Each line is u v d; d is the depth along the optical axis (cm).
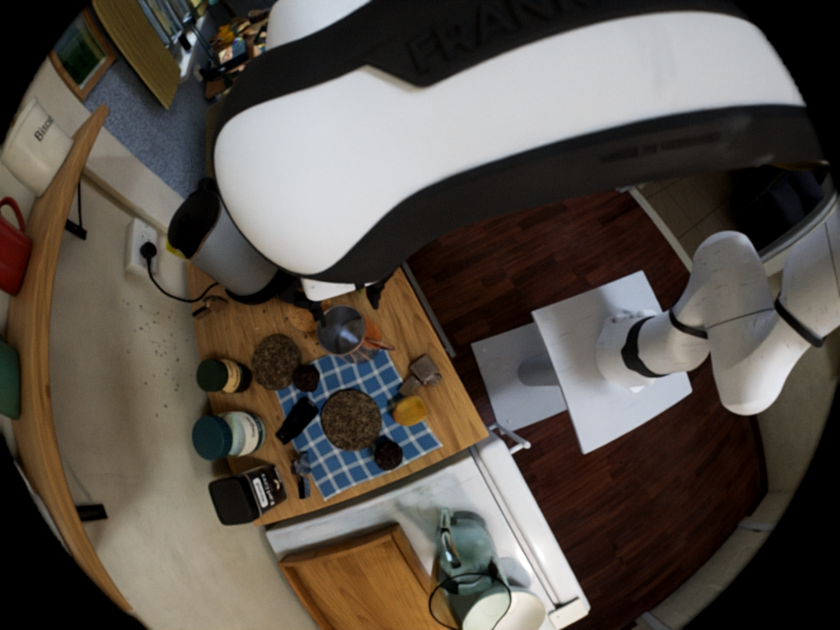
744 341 21.1
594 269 140.0
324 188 7.3
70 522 6.6
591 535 95.9
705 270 27.9
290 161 7.0
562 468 110.1
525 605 32.5
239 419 42.7
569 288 138.2
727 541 66.9
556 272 141.8
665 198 150.2
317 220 8.1
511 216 155.4
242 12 196.7
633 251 140.8
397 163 6.4
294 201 7.7
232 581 29.5
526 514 41.2
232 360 53.9
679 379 52.0
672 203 148.5
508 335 132.7
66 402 21.3
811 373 49.2
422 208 7.0
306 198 7.6
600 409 52.9
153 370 42.1
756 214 138.1
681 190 151.2
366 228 8.1
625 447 108.5
